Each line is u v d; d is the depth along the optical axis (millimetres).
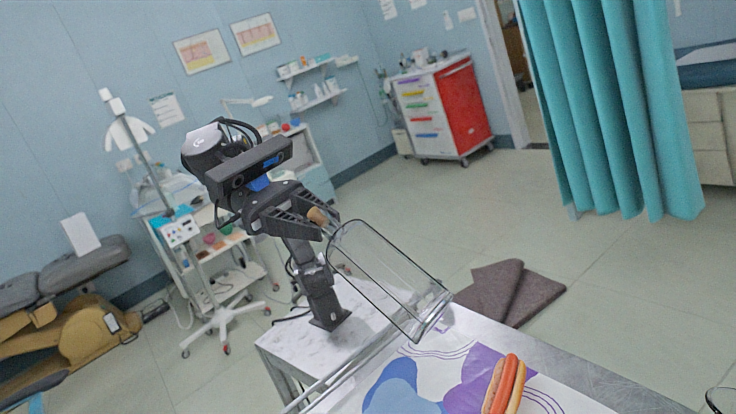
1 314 2891
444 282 2576
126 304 3845
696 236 2221
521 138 4062
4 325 2943
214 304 2890
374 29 4973
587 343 1845
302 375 1055
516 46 5805
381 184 4489
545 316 2064
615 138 1909
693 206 1844
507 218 3001
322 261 1111
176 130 4013
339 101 4872
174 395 2500
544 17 1967
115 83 3755
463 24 3980
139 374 2828
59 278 3030
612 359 1741
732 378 1584
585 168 2123
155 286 3959
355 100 4979
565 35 1897
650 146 1866
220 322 2850
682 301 1891
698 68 2295
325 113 4786
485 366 794
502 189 3431
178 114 4016
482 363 803
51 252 3563
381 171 4884
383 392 821
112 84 3744
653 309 1895
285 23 4518
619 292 2044
